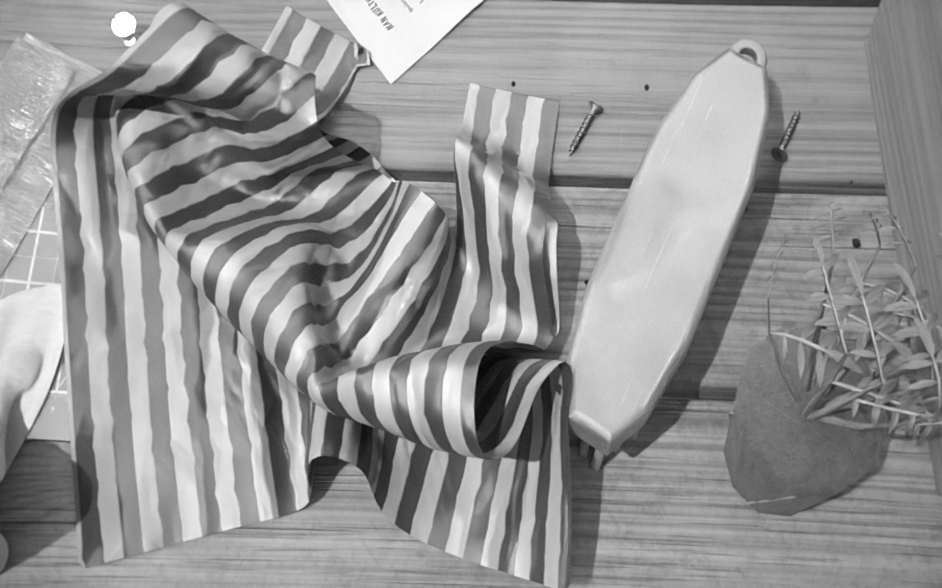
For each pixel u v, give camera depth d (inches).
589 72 28.23
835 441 22.14
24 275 26.02
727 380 25.65
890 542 24.54
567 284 26.35
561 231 26.79
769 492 23.01
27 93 27.52
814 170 27.43
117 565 24.08
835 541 24.52
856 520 24.68
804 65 28.38
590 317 23.22
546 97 27.98
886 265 26.64
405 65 28.15
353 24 28.50
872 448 22.13
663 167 24.38
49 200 26.65
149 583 23.96
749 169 24.40
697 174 24.34
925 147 25.16
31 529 24.30
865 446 22.14
